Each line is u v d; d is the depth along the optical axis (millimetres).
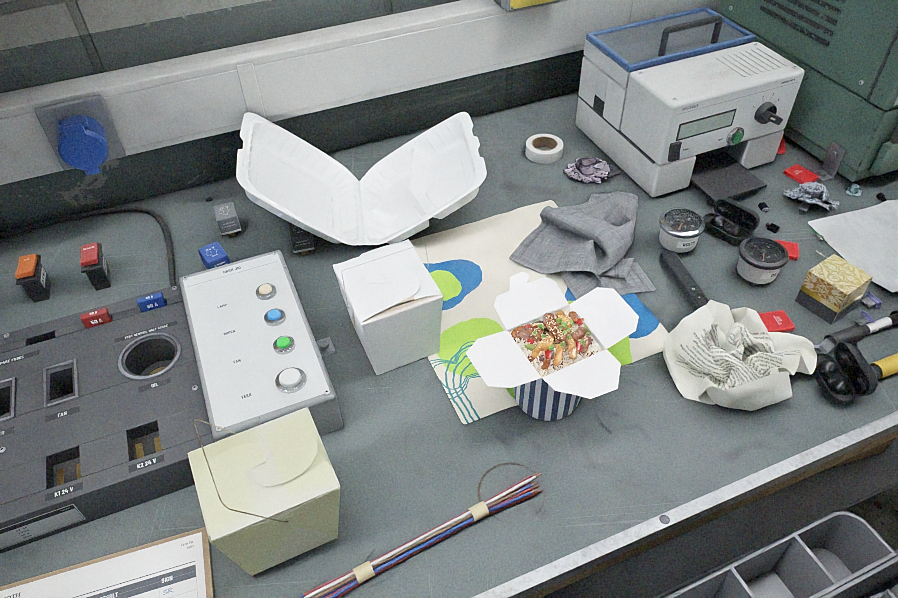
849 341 801
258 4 938
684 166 990
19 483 664
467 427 749
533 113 1193
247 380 728
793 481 728
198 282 835
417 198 950
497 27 1044
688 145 964
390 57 1009
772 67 963
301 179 995
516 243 947
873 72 929
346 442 740
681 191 1028
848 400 739
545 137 1107
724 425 741
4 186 964
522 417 756
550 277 903
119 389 740
